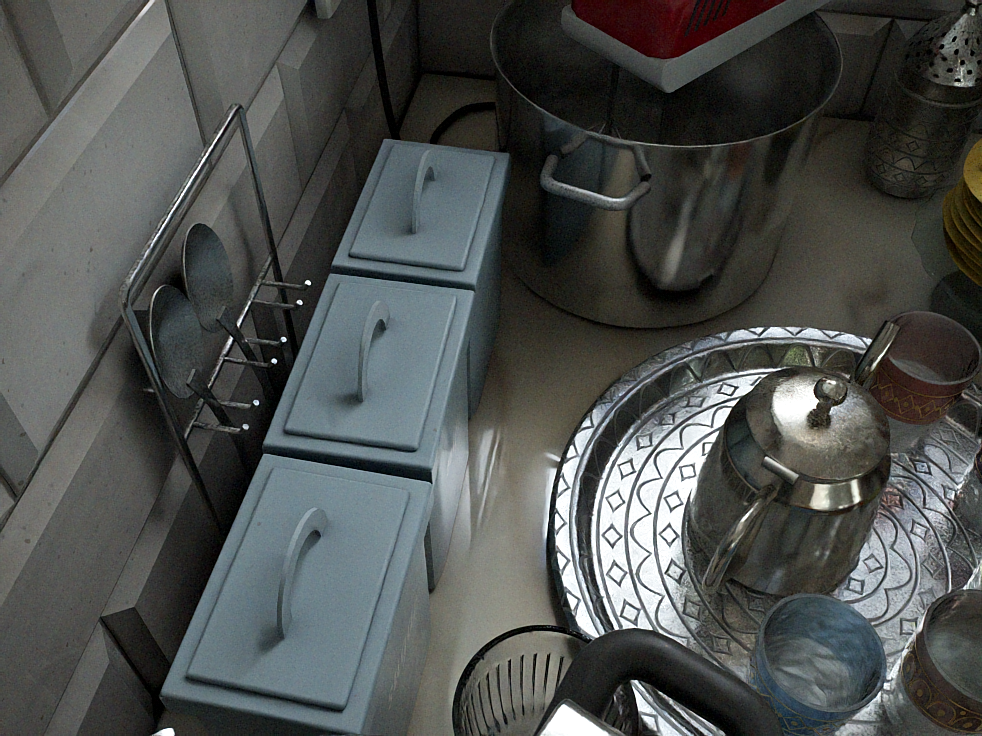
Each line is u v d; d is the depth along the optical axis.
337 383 0.471
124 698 0.460
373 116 0.750
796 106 0.683
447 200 0.560
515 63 0.694
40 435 0.359
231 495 0.562
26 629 0.367
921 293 0.704
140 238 0.413
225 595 0.398
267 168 0.545
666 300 0.651
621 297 0.651
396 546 0.416
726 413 0.630
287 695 0.371
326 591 0.399
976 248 0.615
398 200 0.560
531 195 0.632
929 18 0.771
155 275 0.443
